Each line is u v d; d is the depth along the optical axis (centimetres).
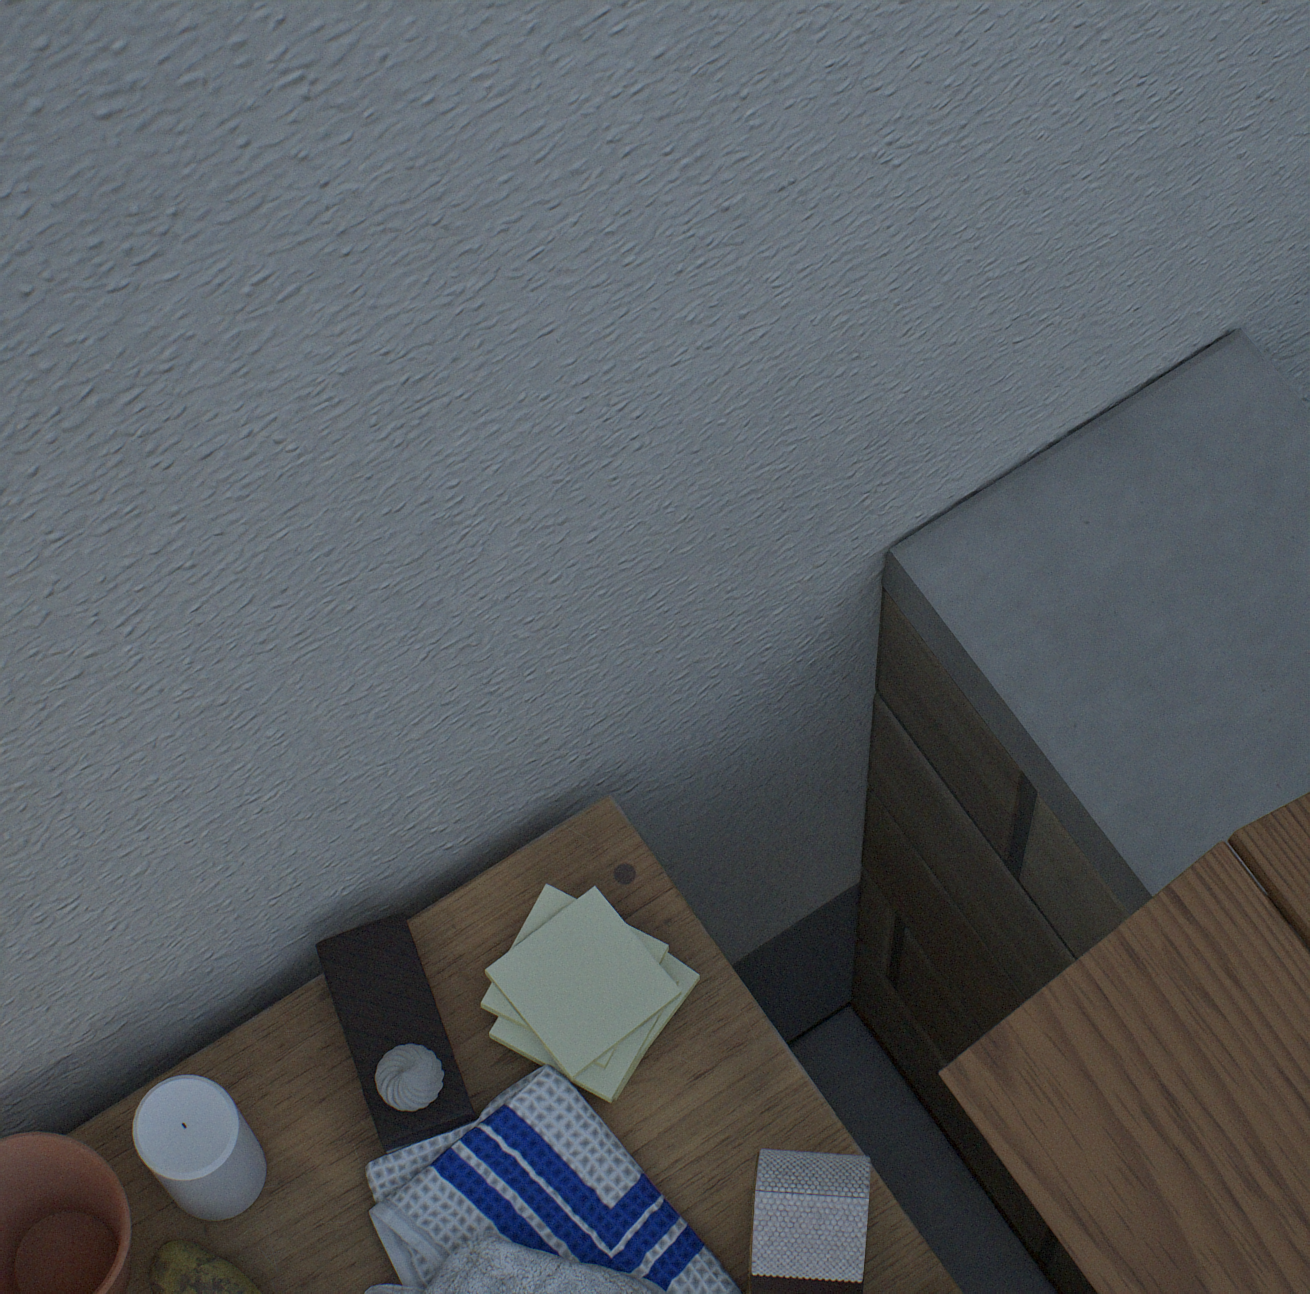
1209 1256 122.7
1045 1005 126.7
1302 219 180.8
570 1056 169.2
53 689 133.4
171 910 160.2
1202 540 181.5
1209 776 175.3
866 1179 156.5
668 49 122.8
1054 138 151.3
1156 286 175.1
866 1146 256.8
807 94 132.7
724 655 179.7
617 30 119.4
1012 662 178.0
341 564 140.9
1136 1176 124.3
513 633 158.9
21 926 150.5
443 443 137.7
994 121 145.8
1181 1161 123.7
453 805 172.5
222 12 103.2
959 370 167.3
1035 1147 125.9
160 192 109.2
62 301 110.8
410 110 115.0
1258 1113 123.0
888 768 207.7
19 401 114.2
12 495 119.0
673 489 156.8
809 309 149.8
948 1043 237.3
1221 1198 122.9
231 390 123.0
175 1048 176.2
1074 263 165.2
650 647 171.7
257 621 140.3
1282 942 123.9
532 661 163.2
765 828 210.3
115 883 153.2
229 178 111.2
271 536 134.7
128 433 120.7
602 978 171.1
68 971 158.3
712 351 147.0
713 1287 166.1
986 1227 254.0
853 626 189.1
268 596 139.0
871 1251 168.5
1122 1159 124.6
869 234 147.3
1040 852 186.6
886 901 231.1
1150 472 183.3
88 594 128.8
